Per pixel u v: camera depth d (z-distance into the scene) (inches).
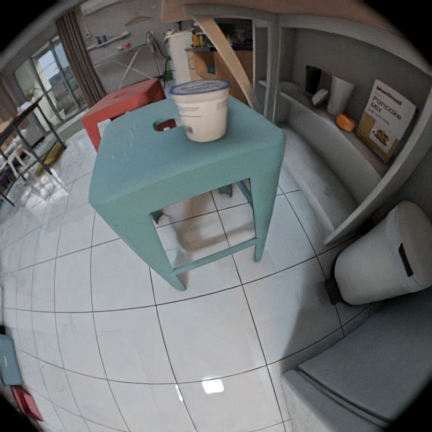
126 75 76.34
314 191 23.17
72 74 56.32
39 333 16.26
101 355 16.07
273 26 9.30
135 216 7.59
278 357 15.25
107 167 7.51
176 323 18.84
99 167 7.61
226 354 16.35
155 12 37.97
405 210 7.91
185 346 17.22
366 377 4.44
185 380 14.68
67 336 17.04
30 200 37.81
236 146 7.00
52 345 15.52
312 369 10.60
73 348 16.03
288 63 20.20
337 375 7.19
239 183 19.19
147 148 7.84
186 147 7.39
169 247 24.18
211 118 6.21
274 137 7.22
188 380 14.67
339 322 15.87
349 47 7.49
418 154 5.83
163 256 11.72
